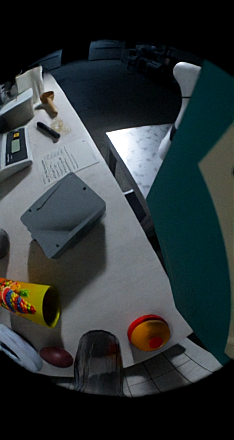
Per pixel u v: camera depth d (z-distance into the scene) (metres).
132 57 2.124
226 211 0.050
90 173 0.331
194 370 0.147
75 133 0.370
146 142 0.527
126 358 0.210
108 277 0.268
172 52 1.644
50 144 0.350
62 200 0.243
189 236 0.095
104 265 0.274
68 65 2.966
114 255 0.282
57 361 0.146
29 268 0.252
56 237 0.223
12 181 0.305
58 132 0.368
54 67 2.739
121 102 1.806
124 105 1.779
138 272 0.276
